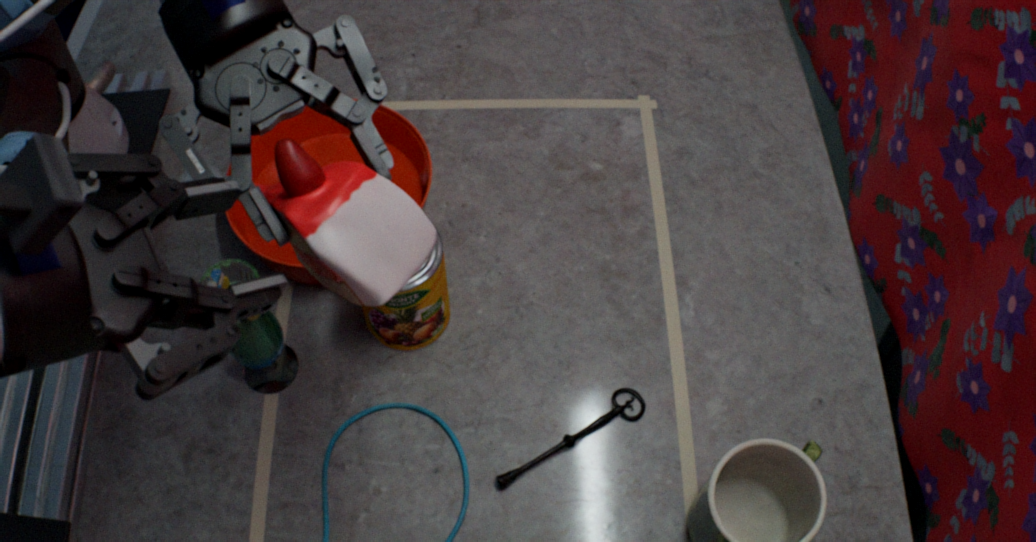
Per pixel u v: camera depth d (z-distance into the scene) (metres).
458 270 0.790
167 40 0.955
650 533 0.664
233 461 0.686
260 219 0.495
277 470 0.684
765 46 0.961
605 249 0.805
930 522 0.658
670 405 0.723
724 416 0.718
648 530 0.665
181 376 0.401
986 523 0.551
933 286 0.686
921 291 0.707
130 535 0.645
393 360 0.741
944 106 0.618
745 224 0.824
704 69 0.936
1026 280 0.514
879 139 0.765
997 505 0.543
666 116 0.896
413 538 0.658
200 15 0.461
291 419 0.709
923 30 0.668
